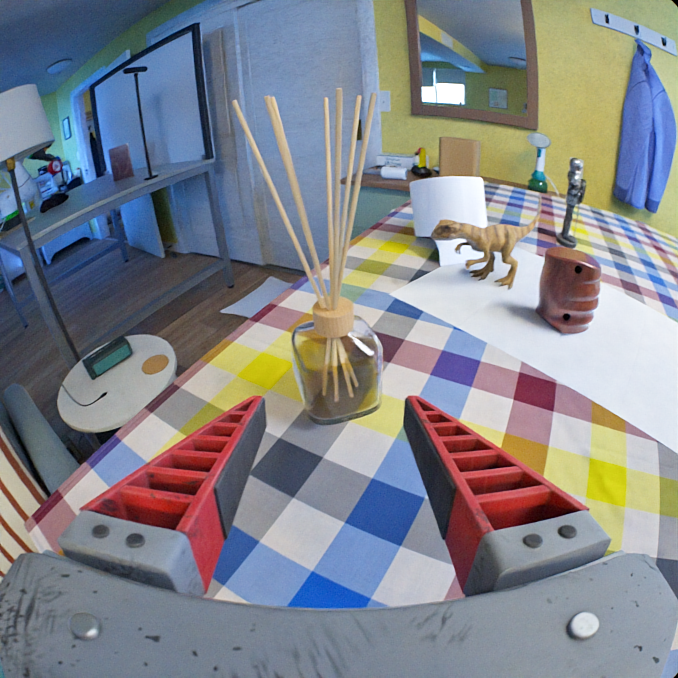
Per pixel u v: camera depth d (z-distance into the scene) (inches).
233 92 77.90
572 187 20.91
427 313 17.06
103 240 156.57
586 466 9.43
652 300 17.12
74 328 89.34
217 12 63.36
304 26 60.28
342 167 78.68
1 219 113.21
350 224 9.18
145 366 41.39
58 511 8.96
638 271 20.41
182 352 76.55
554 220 28.61
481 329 15.77
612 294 17.78
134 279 111.10
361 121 69.51
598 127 42.82
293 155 83.36
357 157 75.21
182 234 120.00
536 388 12.55
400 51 53.98
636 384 11.83
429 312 17.10
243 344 16.02
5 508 19.13
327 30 58.94
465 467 3.94
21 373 73.50
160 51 65.69
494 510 3.03
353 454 11.08
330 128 74.31
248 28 65.85
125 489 3.07
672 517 6.76
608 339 14.43
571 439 10.41
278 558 8.38
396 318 16.88
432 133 61.75
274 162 87.13
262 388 13.72
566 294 14.21
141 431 12.10
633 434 9.93
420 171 57.41
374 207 59.60
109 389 38.51
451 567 7.77
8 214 57.39
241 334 16.65
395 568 7.96
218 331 82.07
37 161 128.38
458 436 4.46
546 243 23.95
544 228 26.66
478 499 3.05
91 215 56.91
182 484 3.51
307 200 88.90
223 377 14.33
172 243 125.77
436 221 21.06
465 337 15.40
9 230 58.39
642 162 37.63
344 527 9.08
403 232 25.71
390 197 57.00
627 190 42.43
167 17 69.15
